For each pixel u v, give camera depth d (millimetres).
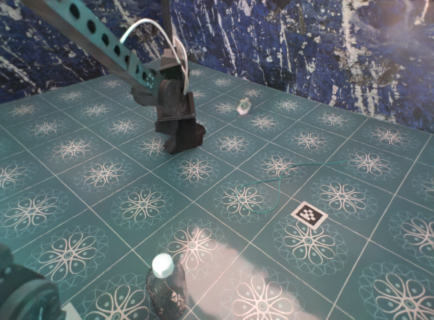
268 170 760
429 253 564
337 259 549
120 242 581
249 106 990
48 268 542
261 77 1205
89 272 532
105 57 390
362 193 690
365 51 899
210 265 537
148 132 920
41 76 1122
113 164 786
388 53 863
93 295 499
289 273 525
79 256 559
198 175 745
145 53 1416
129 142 874
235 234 592
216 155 817
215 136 899
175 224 615
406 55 838
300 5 963
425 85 844
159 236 591
